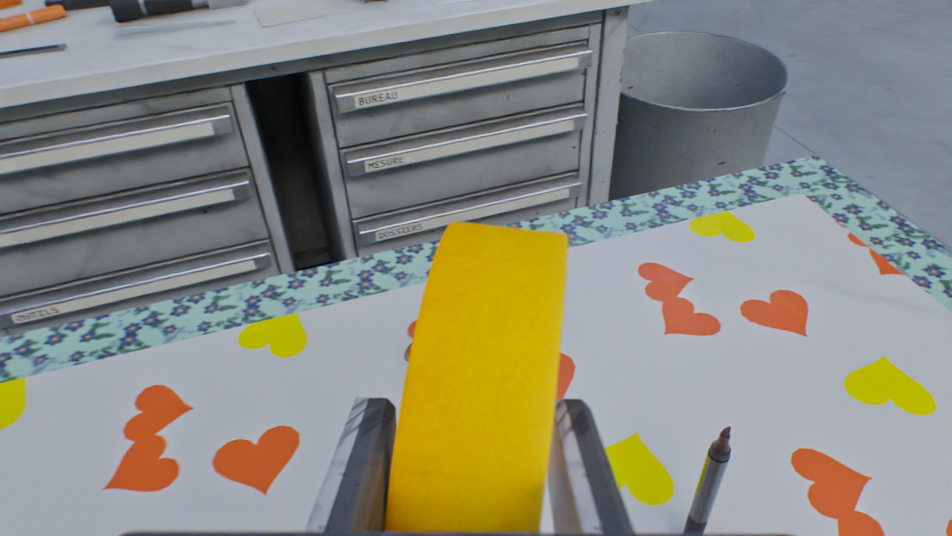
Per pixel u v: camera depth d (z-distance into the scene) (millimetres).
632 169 1468
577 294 762
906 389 647
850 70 2826
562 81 1063
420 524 134
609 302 751
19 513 578
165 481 597
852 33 3115
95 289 990
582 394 655
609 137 1154
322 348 712
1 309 964
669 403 643
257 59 858
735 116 1336
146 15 946
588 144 1154
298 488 587
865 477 577
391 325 735
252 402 661
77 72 807
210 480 596
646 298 754
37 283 979
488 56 1001
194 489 590
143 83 831
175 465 609
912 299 739
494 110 1054
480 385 137
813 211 866
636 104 1375
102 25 922
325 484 121
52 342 734
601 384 663
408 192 1093
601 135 1146
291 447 619
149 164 929
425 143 1024
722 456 461
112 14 954
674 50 1642
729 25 3234
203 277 1028
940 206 2091
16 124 844
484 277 151
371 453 131
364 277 799
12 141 855
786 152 2357
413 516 134
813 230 836
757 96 1570
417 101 1003
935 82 2719
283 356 705
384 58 954
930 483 571
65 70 813
